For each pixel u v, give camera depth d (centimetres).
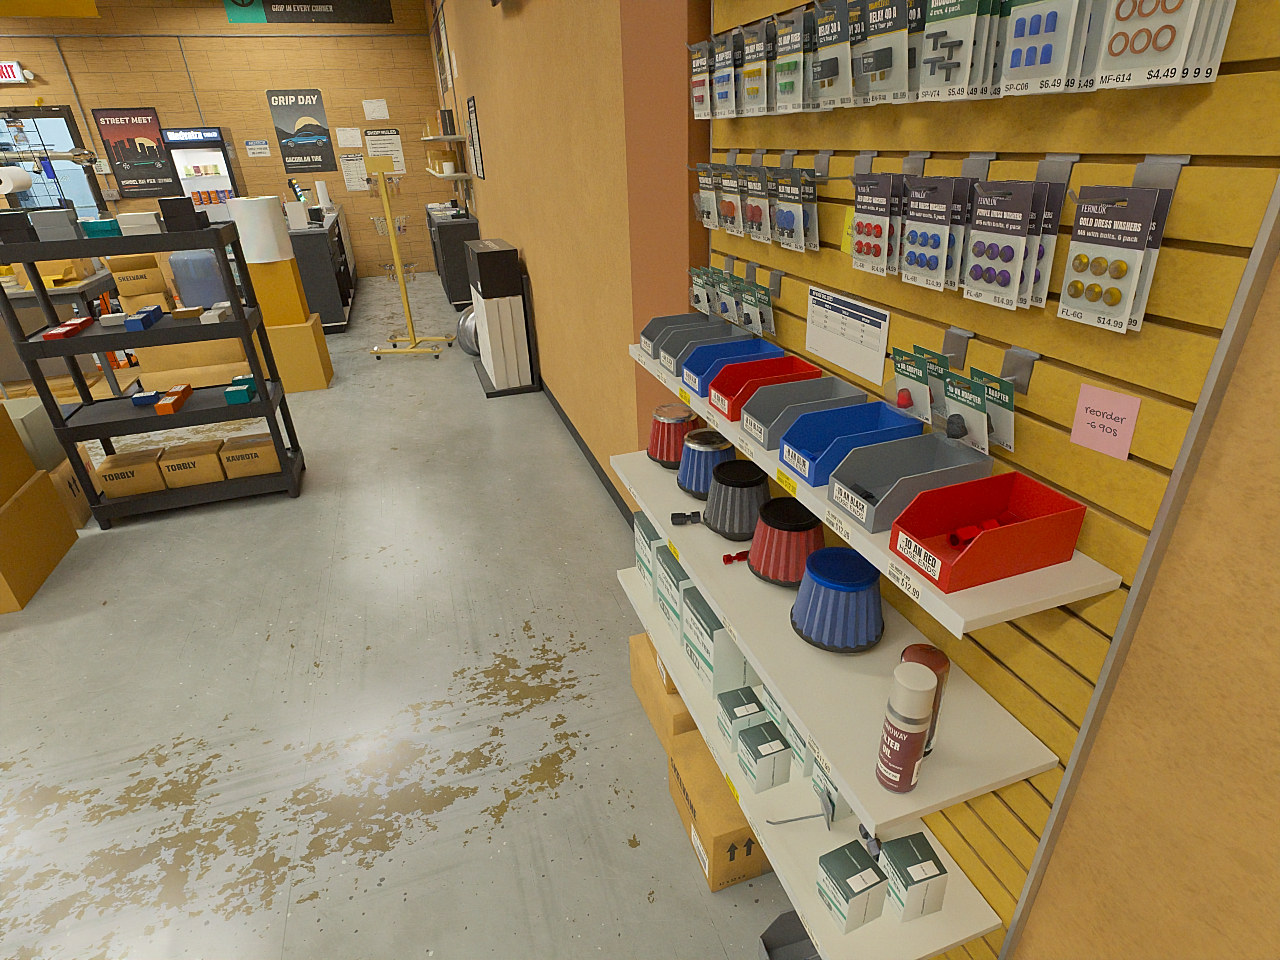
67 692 230.1
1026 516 88.3
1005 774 92.1
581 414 372.8
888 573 85.6
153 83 774.6
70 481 328.1
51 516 304.4
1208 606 73.7
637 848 172.3
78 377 328.4
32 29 725.2
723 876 160.0
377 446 407.6
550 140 327.6
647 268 206.3
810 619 111.6
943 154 96.8
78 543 318.5
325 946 154.0
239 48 785.5
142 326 300.5
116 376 487.5
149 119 786.5
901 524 85.6
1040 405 87.3
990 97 84.4
